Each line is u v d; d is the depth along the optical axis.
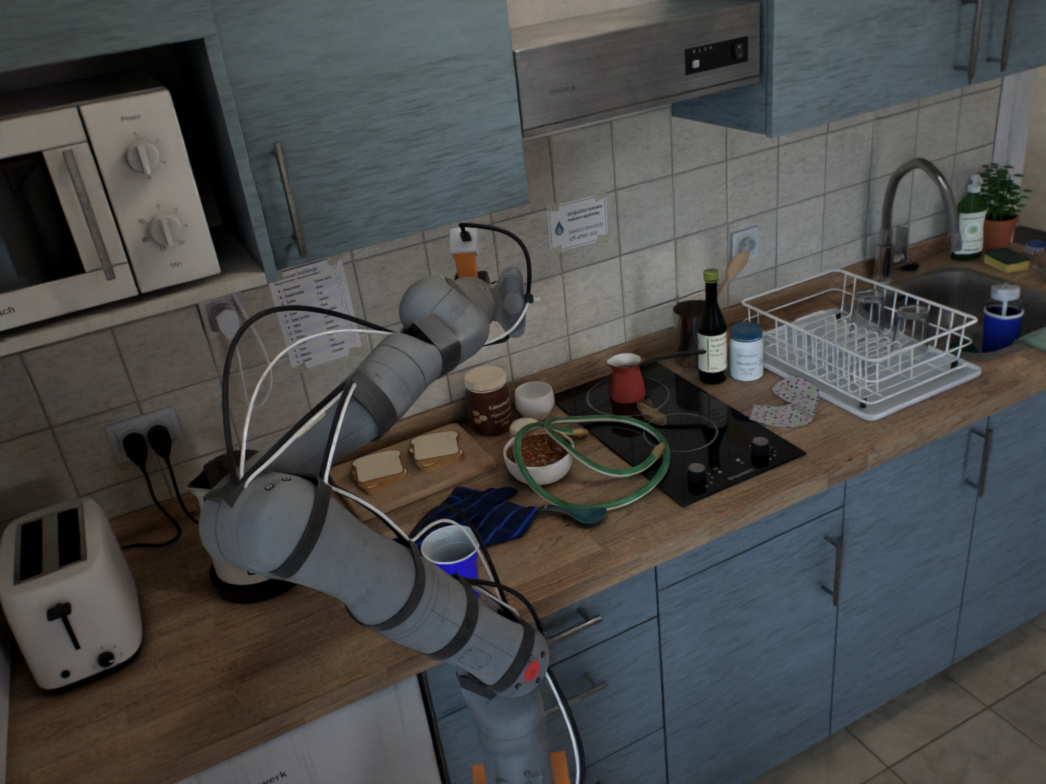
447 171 1.399
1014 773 2.009
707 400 1.890
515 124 1.421
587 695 1.543
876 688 2.054
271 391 1.748
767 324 2.193
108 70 1.416
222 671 1.359
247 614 1.471
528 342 1.976
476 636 0.978
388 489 1.718
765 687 1.853
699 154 1.994
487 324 0.988
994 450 1.908
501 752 1.125
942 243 2.445
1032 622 2.397
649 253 2.034
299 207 1.317
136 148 1.118
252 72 1.220
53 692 1.354
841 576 1.828
